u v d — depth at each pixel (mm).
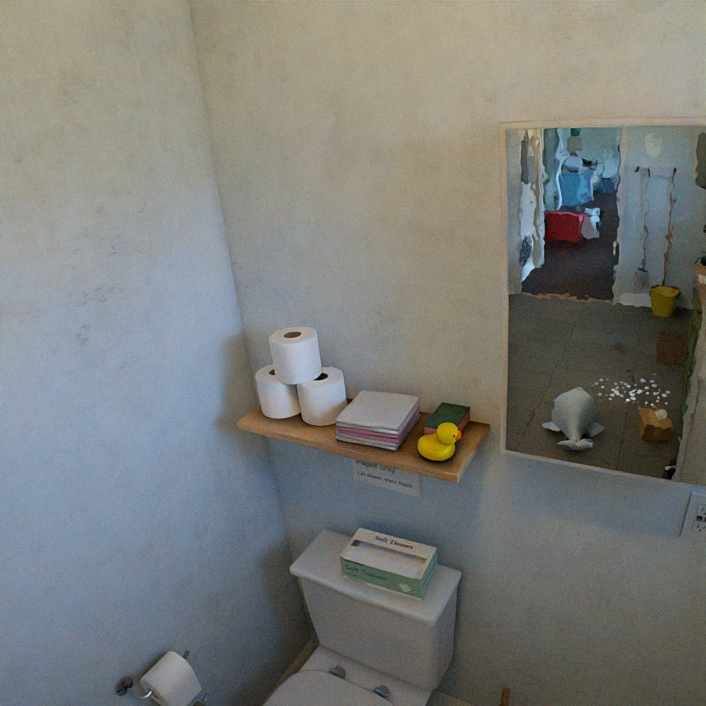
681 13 674
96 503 1059
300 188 1141
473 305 1046
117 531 1112
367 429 1077
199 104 1168
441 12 846
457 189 968
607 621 1180
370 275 1140
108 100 965
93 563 1061
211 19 1076
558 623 1261
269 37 1027
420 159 980
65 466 988
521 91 838
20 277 869
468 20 831
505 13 797
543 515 1156
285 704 1316
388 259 1102
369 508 1438
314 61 1002
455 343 1101
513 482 1163
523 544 1218
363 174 1052
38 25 818
